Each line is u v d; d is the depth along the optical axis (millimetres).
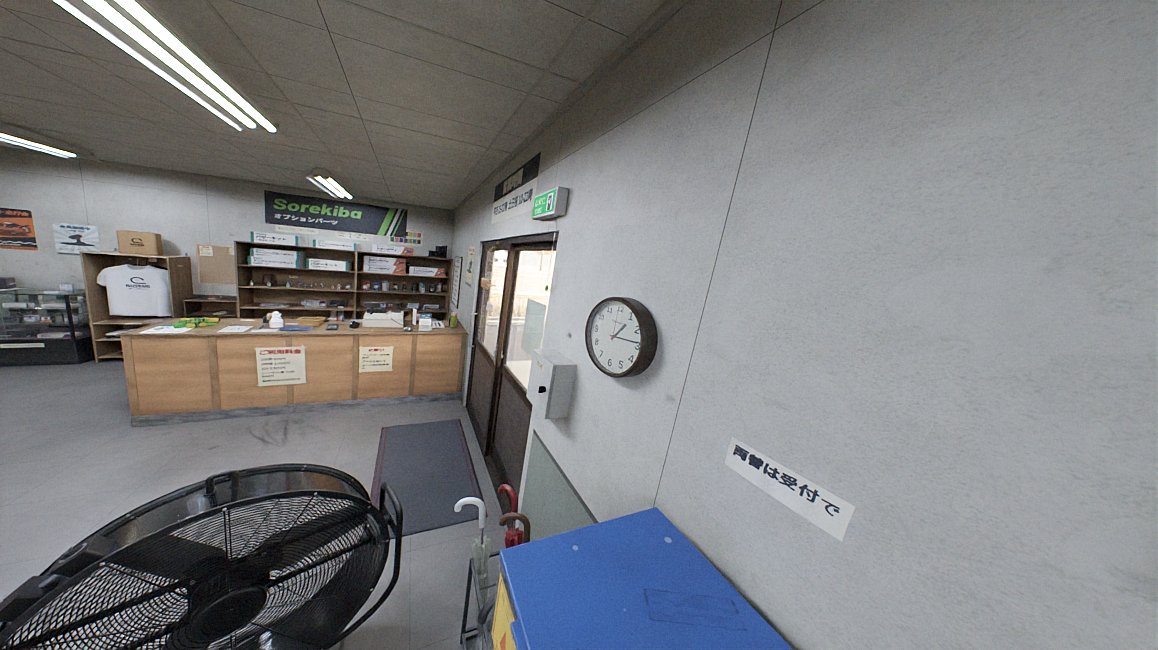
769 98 553
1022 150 319
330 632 1065
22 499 1685
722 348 609
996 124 334
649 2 782
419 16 897
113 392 2841
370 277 4523
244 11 940
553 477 1240
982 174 341
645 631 432
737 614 464
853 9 451
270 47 1105
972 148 348
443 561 1552
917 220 383
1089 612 276
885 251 407
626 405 860
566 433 1163
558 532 1177
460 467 2246
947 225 361
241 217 3853
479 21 896
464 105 1403
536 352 1227
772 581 507
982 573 327
